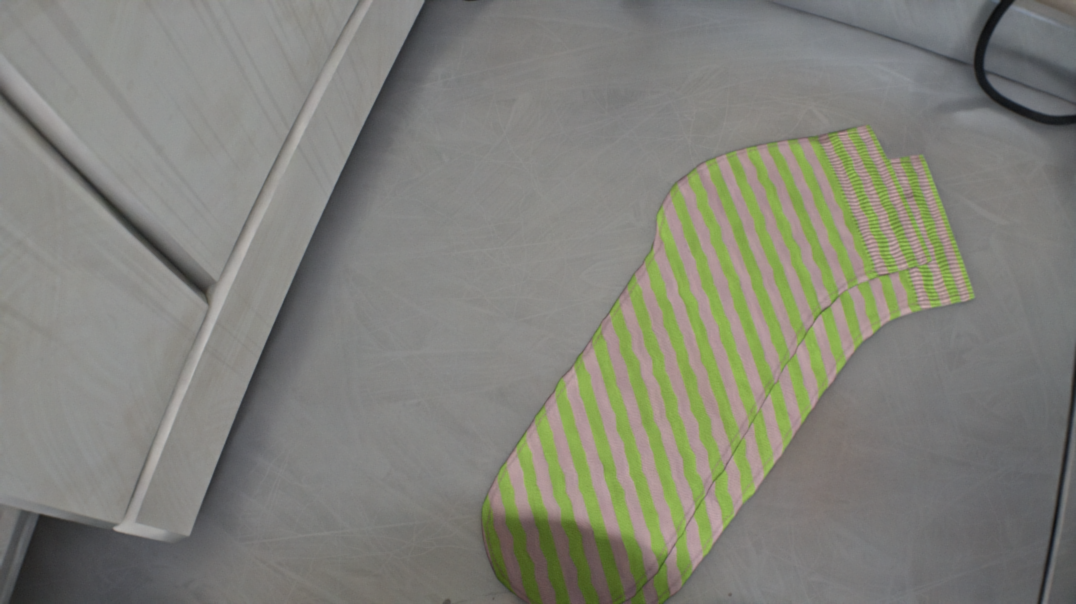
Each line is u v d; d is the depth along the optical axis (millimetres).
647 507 381
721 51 466
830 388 401
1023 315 411
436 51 470
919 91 456
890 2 440
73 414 255
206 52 272
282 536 384
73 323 243
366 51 400
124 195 254
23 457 233
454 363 410
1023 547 372
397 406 404
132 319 276
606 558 373
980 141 445
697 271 417
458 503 388
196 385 334
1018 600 364
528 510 381
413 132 453
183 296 306
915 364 404
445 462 394
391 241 432
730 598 371
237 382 370
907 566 372
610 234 430
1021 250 423
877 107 452
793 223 425
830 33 470
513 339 413
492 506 384
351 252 430
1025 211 430
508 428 399
